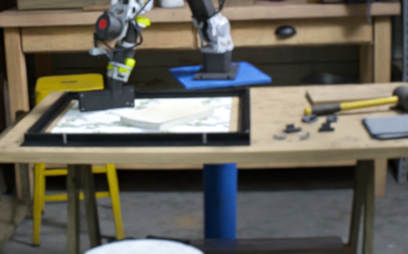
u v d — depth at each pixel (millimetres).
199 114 2011
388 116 1875
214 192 2442
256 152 1719
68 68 4115
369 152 1657
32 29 3517
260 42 3286
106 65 4049
